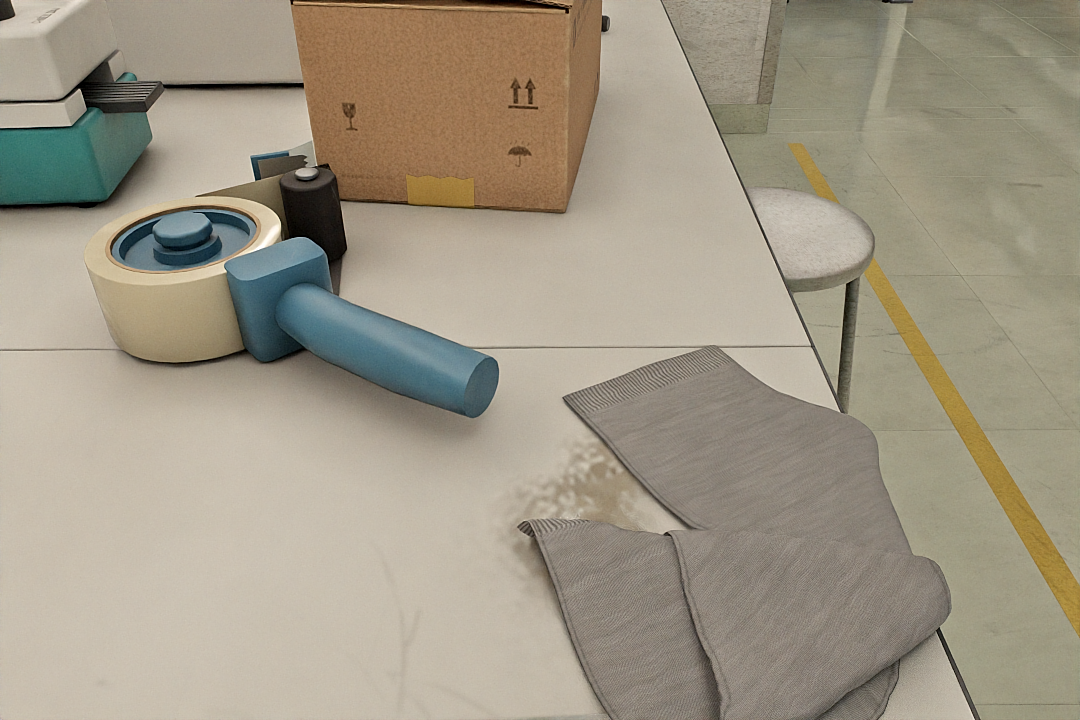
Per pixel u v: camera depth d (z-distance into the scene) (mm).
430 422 430
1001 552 1475
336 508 383
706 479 391
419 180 610
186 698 308
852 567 333
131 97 617
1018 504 1565
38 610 339
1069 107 3183
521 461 406
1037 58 3651
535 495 388
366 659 320
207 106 790
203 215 480
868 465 398
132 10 778
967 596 1401
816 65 3589
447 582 349
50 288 534
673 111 774
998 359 1923
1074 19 4129
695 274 544
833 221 1255
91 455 411
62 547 365
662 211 615
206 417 433
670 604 330
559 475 399
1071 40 3855
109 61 645
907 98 3267
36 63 557
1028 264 2260
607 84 833
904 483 1611
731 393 443
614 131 737
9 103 572
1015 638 1337
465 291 529
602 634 325
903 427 1739
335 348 425
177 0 774
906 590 322
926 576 327
